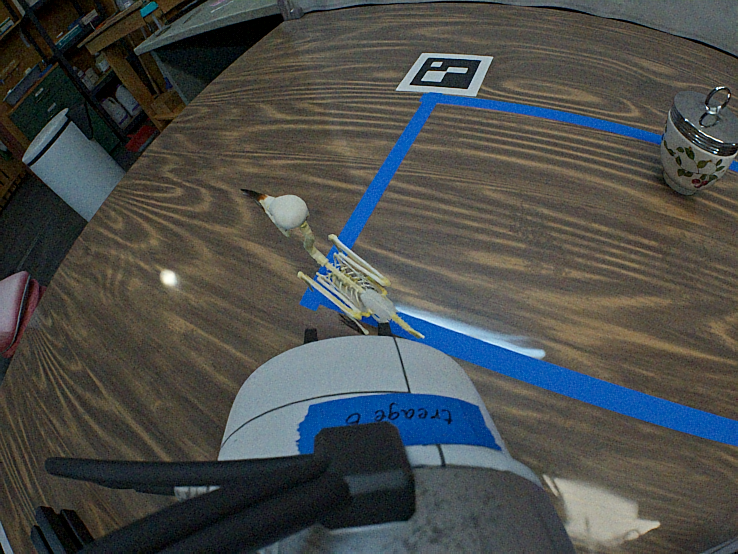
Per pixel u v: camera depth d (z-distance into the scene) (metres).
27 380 0.274
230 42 1.234
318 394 0.074
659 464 0.135
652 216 0.206
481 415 0.078
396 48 0.398
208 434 0.203
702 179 0.177
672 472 0.130
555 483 0.148
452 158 0.274
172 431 0.209
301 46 0.475
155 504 0.183
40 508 0.152
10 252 2.194
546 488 0.148
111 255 0.330
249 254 0.273
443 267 0.226
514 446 0.163
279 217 0.142
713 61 0.279
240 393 0.089
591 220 0.217
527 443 0.162
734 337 0.151
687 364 0.155
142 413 0.221
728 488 0.111
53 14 1.489
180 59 1.072
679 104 0.168
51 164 1.145
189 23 0.805
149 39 0.912
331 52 0.435
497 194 0.246
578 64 0.310
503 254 0.221
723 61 0.277
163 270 0.291
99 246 0.347
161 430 0.211
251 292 0.253
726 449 0.123
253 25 1.297
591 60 0.310
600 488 0.140
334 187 0.288
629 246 0.201
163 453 0.202
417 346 0.096
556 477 0.149
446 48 0.373
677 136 0.174
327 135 0.329
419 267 0.230
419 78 0.347
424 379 0.081
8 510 0.190
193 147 0.393
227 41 1.220
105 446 0.213
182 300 0.267
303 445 0.061
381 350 0.089
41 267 1.797
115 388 0.239
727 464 0.118
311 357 0.087
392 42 0.410
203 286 0.268
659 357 0.163
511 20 0.388
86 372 0.255
